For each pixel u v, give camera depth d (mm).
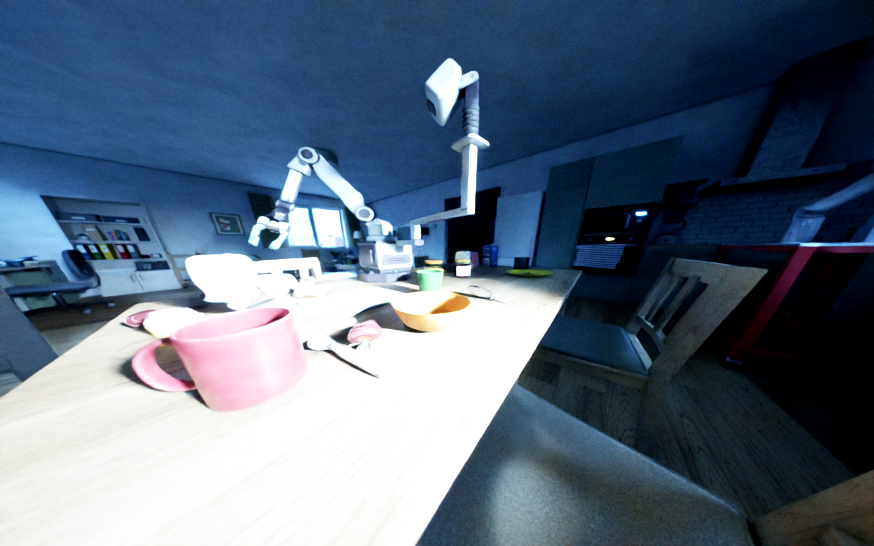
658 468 309
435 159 2989
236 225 4002
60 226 2576
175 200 3387
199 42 1253
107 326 351
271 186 4185
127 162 2951
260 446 135
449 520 253
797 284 1489
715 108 1826
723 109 1801
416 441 137
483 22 1162
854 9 1122
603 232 2144
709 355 1190
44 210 2617
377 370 202
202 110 1867
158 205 3269
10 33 1187
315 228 5225
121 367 228
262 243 4317
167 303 496
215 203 3736
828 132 1539
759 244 1080
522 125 2168
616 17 1146
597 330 800
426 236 4667
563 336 757
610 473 301
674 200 2034
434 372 211
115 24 1147
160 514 101
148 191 3173
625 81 1599
